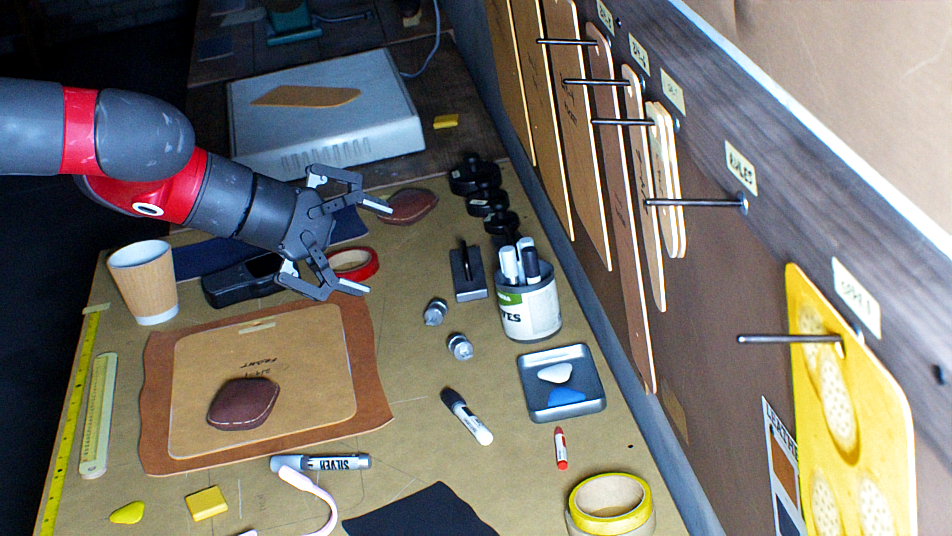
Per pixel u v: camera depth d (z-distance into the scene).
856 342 0.713
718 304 1.243
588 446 1.747
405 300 2.192
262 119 2.865
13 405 4.004
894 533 0.718
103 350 2.221
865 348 0.704
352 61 3.115
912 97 0.704
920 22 0.674
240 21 3.968
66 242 5.042
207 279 2.309
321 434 1.877
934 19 0.657
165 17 7.678
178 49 7.108
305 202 1.527
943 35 0.652
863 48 0.756
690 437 1.515
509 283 1.992
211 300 2.271
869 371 0.703
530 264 1.963
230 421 1.905
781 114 0.923
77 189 5.519
